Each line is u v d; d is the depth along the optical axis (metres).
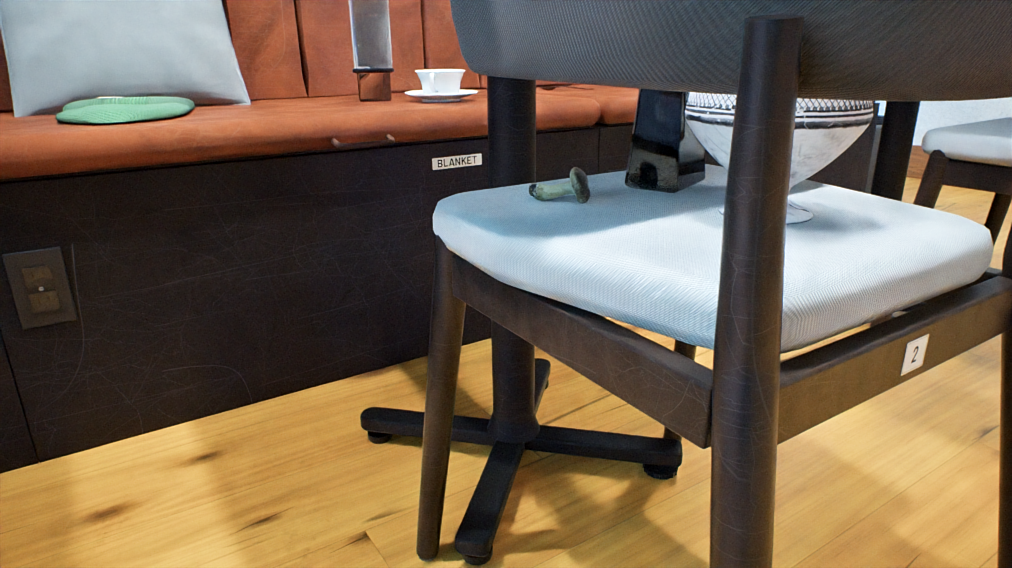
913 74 0.333
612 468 0.996
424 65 1.753
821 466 0.995
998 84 0.361
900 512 0.894
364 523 0.885
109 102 1.131
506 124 0.837
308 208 1.146
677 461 0.953
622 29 0.368
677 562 0.812
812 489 0.943
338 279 1.214
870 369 0.449
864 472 0.979
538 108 1.334
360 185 1.187
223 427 1.116
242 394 1.172
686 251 0.483
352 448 1.053
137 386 1.071
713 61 0.345
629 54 0.372
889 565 0.803
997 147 1.082
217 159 1.046
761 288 0.344
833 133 0.501
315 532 0.870
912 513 0.892
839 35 0.319
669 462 0.956
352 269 1.224
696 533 0.861
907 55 0.325
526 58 0.447
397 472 0.992
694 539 0.850
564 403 1.181
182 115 1.138
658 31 0.353
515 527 0.875
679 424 0.420
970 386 1.223
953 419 1.115
